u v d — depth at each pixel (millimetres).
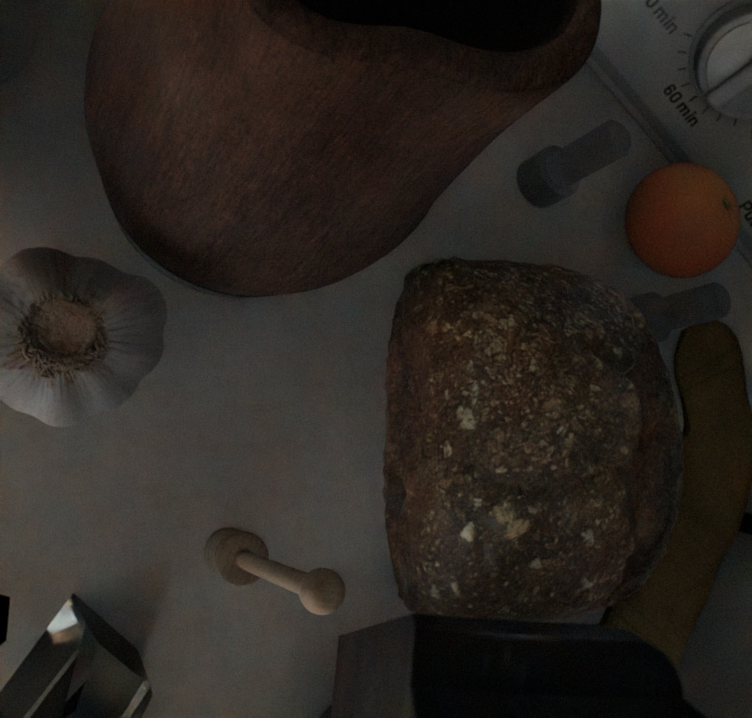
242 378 276
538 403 245
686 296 341
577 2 149
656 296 371
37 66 256
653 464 264
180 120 153
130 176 184
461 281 269
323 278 218
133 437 252
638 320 296
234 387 274
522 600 251
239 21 110
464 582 248
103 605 237
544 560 244
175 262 216
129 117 168
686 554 368
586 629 67
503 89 128
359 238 193
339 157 150
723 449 398
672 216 350
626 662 63
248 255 194
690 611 365
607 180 398
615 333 264
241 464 270
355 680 98
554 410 244
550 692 63
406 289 288
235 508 266
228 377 273
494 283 267
